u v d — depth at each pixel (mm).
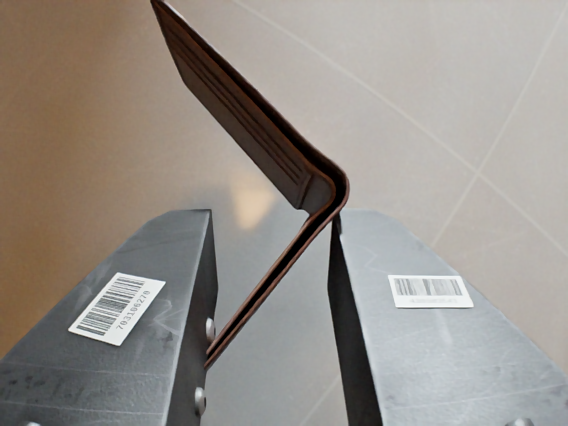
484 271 212
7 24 188
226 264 205
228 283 206
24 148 195
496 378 62
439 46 202
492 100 205
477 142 207
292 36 198
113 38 193
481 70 204
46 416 55
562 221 213
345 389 88
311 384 212
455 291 81
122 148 198
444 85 203
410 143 205
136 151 198
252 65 198
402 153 205
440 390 61
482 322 73
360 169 205
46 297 201
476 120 206
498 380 61
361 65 201
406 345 69
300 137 100
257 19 196
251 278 206
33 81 192
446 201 208
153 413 57
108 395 59
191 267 88
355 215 107
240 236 204
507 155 208
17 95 192
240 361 209
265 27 197
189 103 198
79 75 194
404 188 206
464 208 209
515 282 214
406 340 70
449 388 61
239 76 103
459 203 208
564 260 215
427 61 202
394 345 69
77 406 57
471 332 71
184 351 72
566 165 210
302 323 209
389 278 84
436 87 203
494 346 68
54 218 199
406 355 67
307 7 197
